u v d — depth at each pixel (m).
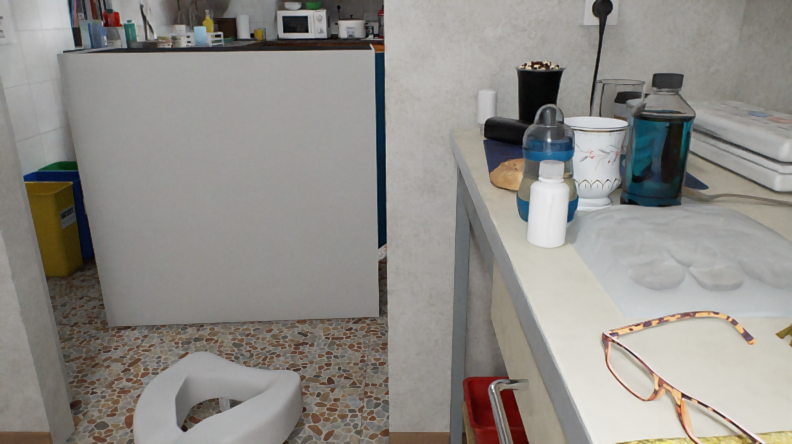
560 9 1.193
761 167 0.806
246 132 2.021
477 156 1.005
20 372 1.498
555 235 0.601
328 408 1.757
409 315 1.429
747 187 0.813
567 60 1.226
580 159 0.696
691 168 0.915
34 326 1.492
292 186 2.094
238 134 2.022
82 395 1.828
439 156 1.297
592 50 1.219
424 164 1.304
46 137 3.025
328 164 2.076
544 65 1.122
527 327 0.497
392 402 1.513
